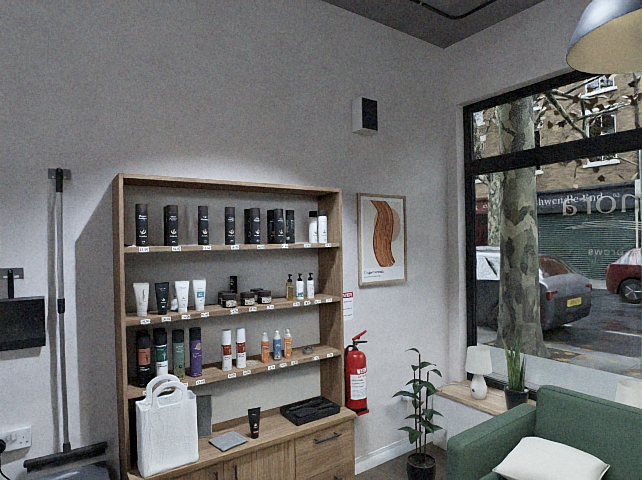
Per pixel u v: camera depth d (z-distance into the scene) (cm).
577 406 207.9
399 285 295.6
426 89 314.4
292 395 242.8
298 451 207.6
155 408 166.6
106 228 187.4
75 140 180.2
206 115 215.0
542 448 194.2
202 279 212.4
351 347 269.8
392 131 292.9
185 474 174.6
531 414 227.9
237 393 222.9
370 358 279.3
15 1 166.7
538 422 224.9
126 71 192.4
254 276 229.4
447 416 296.9
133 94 194.2
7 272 165.2
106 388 186.5
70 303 178.7
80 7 180.9
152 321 176.7
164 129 202.6
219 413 216.9
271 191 227.6
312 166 253.2
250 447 190.2
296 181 246.5
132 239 193.1
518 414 223.8
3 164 164.9
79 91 181.0
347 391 253.4
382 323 285.8
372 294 280.7
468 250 322.3
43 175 173.1
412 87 305.4
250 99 229.5
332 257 241.5
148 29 198.1
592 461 183.9
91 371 183.1
